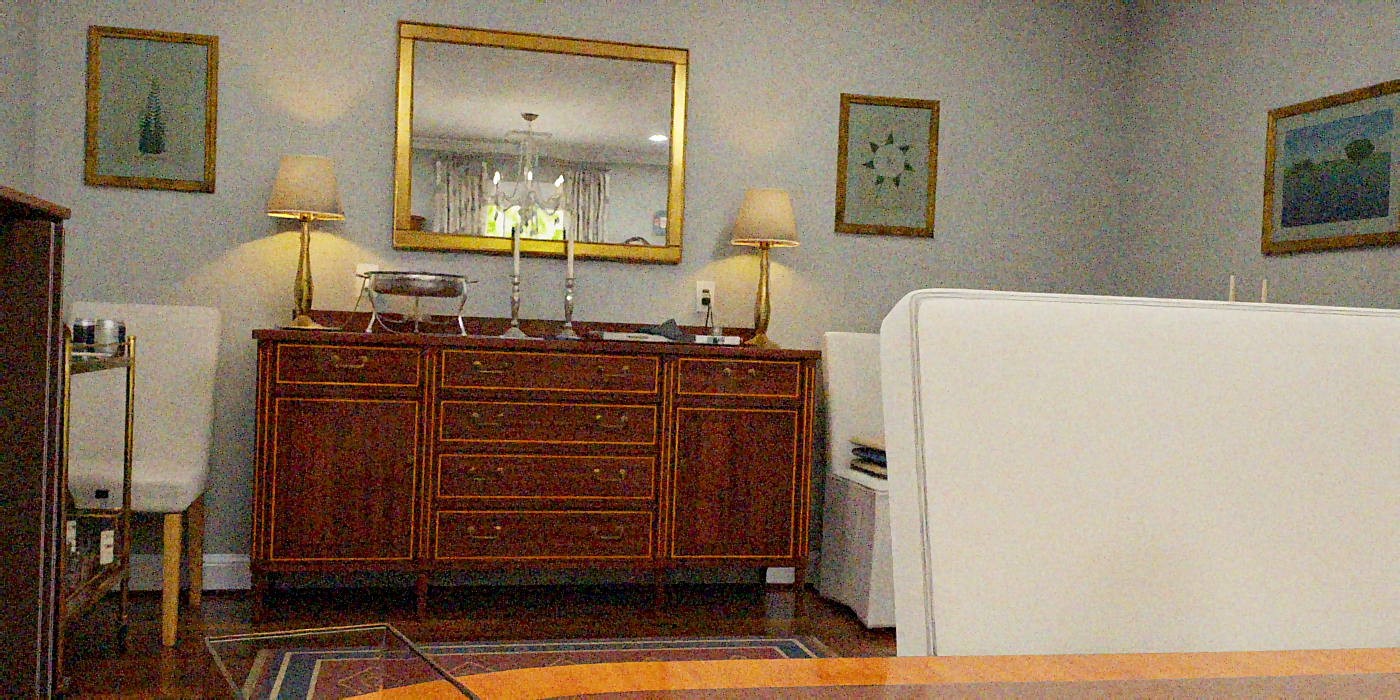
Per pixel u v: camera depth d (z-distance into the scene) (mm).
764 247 4518
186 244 4269
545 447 4054
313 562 3914
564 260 4554
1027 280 4967
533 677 665
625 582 4627
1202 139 4543
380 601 4289
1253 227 4254
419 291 4018
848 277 4800
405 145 4389
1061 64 4969
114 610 4032
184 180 4245
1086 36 4989
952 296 871
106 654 3510
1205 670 739
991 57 4902
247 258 4313
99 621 3881
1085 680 705
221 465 4316
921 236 4851
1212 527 853
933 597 815
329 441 3909
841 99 4754
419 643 3723
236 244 4304
